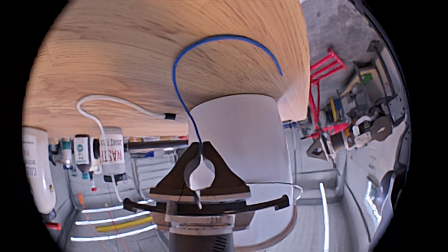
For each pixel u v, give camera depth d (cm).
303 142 567.0
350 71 107.5
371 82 70.2
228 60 9.4
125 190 557.4
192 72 10.6
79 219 180.7
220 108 17.6
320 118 493.3
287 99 21.9
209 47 7.5
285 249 193.1
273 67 10.6
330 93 239.3
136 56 6.5
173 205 7.8
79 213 221.7
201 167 18.3
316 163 503.5
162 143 67.7
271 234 13.3
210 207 8.7
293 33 5.6
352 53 63.9
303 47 6.8
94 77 6.2
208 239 5.6
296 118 54.9
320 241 149.8
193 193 8.5
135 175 637.9
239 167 15.6
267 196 14.6
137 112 18.4
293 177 596.2
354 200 140.2
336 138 21.6
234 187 8.8
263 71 11.4
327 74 125.8
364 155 135.2
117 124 22.9
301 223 280.2
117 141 24.3
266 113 17.5
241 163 15.6
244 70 11.2
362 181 126.3
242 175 15.3
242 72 11.6
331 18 36.4
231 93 17.1
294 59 8.8
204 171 17.8
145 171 691.7
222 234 6.3
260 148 15.9
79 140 21.3
